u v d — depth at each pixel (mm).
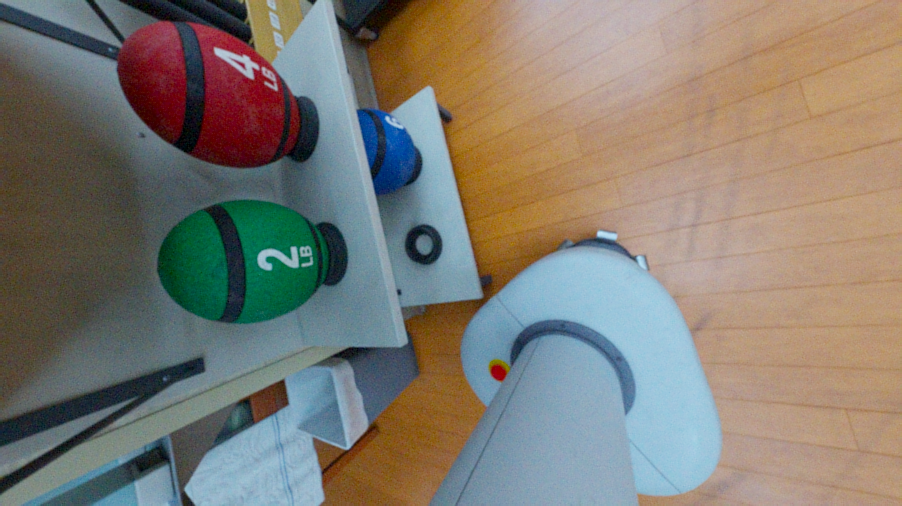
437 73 784
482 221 740
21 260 292
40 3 345
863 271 396
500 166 698
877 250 388
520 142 664
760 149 443
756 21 434
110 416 233
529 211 665
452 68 754
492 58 687
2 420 263
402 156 557
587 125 580
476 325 485
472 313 783
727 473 498
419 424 944
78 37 364
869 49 378
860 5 379
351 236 408
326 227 429
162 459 407
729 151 463
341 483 1270
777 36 423
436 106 667
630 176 544
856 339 404
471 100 729
